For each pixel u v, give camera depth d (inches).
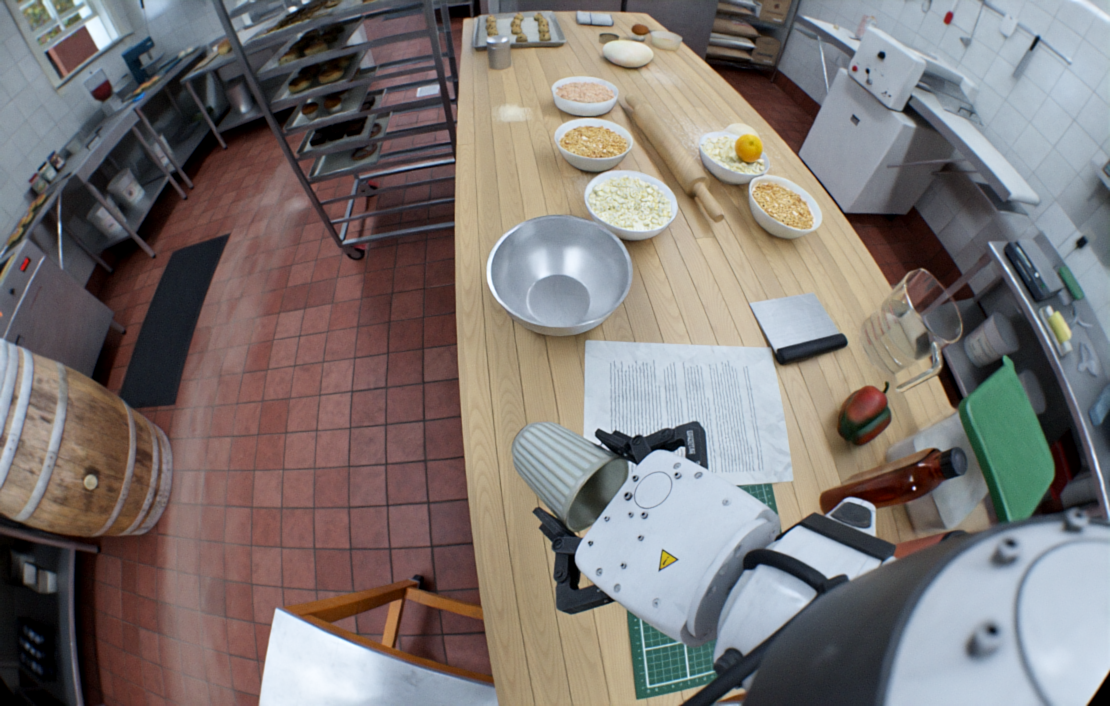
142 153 82.67
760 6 95.29
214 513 45.42
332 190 83.01
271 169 90.32
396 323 63.83
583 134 29.64
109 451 33.61
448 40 54.45
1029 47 28.63
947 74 45.60
